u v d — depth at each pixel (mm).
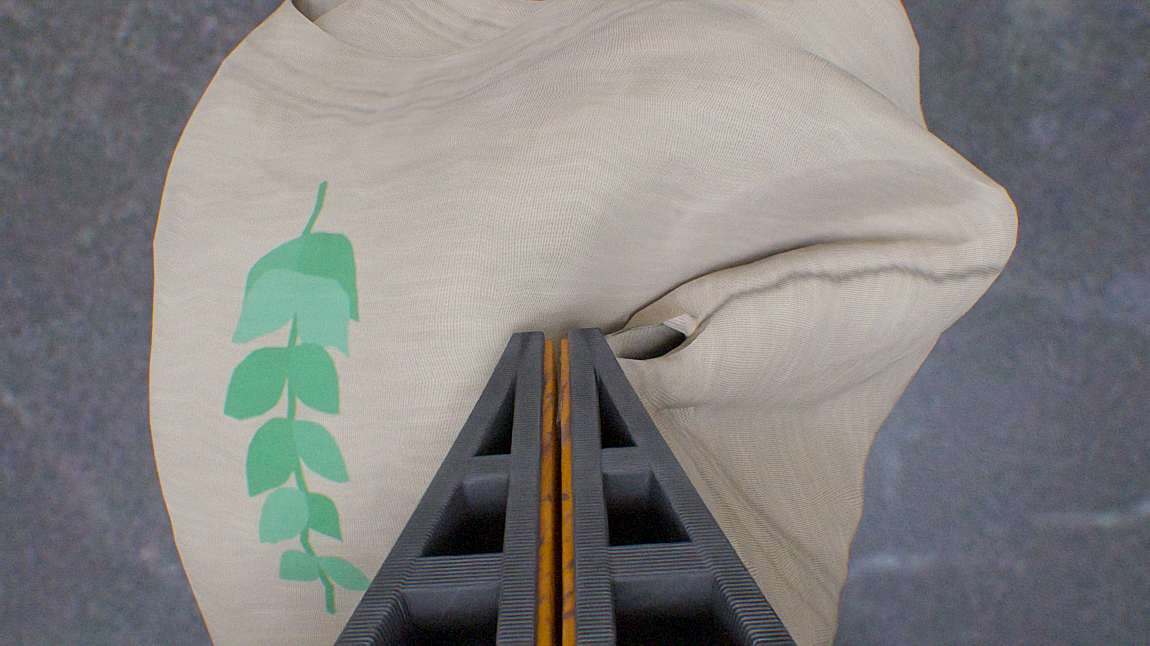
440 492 71
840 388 135
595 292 110
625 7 114
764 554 110
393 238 103
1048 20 162
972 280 120
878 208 126
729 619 60
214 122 130
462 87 120
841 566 125
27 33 175
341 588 116
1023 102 161
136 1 174
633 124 99
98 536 169
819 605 117
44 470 170
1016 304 159
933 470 159
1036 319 159
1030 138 161
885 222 128
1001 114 161
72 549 169
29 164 174
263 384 111
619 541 79
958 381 159
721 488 110
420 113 119
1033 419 158
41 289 172
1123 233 159
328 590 117
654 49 105
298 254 111
